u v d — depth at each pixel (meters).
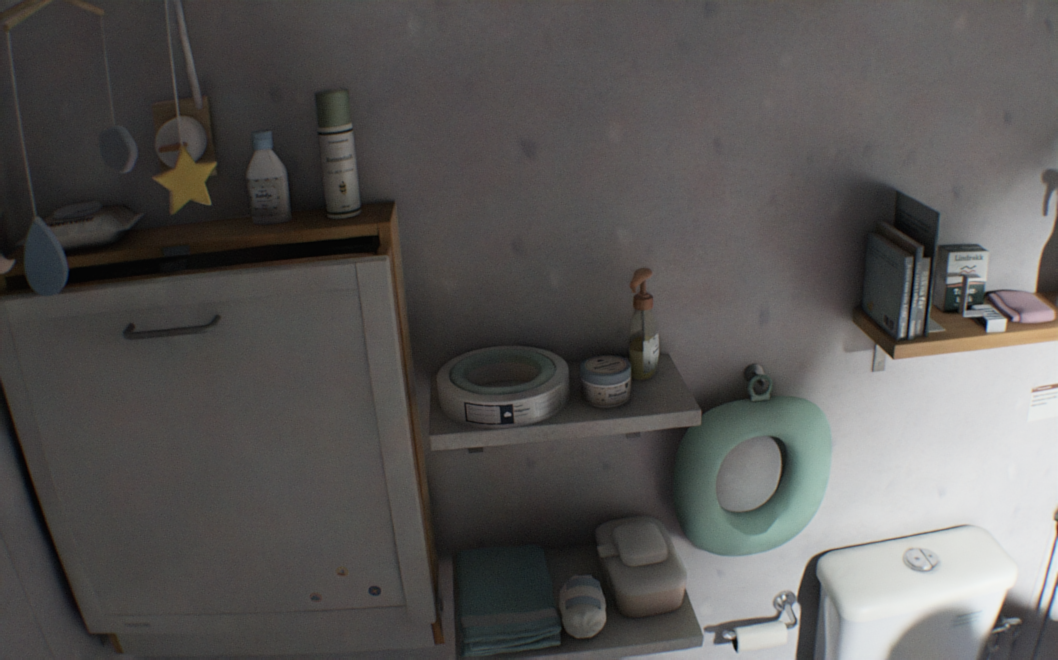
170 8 1.144
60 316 1.104
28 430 1.161
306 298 1.137
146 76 1.176
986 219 1.395
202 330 1.094
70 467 1.193
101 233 1.145
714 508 1.480
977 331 1.312
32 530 1.219
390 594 1.327
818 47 1.262
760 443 1.509
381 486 1.252
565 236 1.336
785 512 1.502
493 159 1.281
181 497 1.229
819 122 1.306
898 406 1.514
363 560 1.298
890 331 1.315
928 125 1.323
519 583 1.414
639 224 1.340
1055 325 1.316
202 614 1.311
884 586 1.476
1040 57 1.294
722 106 1.284
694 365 1.439
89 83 1.167
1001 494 1.626
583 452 1.478
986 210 1.389
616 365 1.266
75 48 1.144
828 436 1.461
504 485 1.487
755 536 1.491
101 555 1.255
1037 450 1.597
